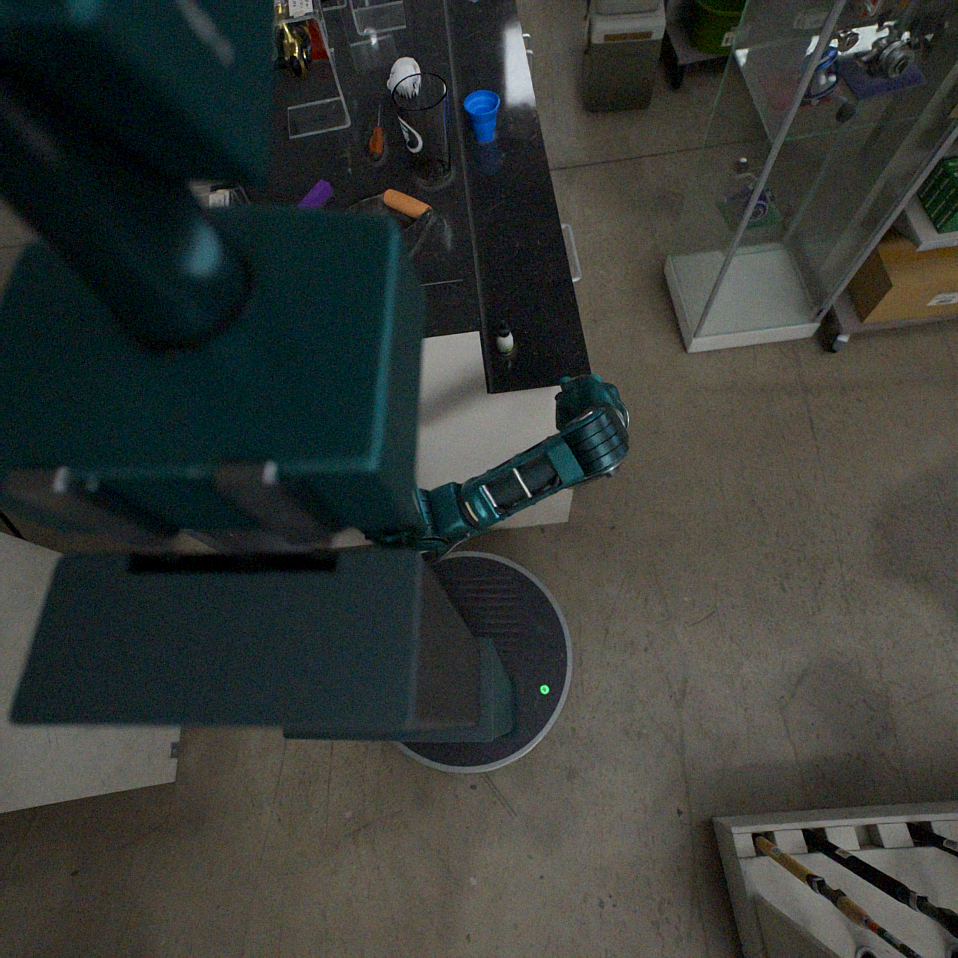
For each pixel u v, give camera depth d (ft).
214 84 0.615
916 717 4.943
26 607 3.927
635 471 6.055
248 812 5.147
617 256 7.182
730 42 7.623
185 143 0.641
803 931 3.485
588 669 5.343
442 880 4.808
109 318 0.901
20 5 0.466
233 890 4.927
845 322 6.021
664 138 7.896
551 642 4.683
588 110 8.211
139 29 0.511
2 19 0.474
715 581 5.540
